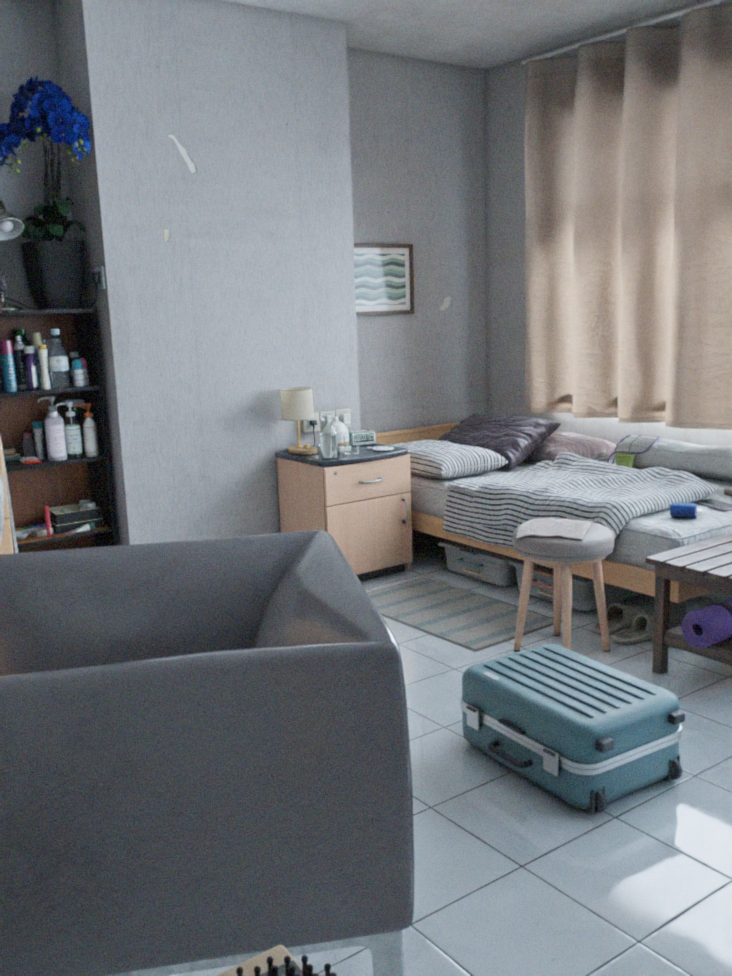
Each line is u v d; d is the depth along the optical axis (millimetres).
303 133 3932
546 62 4352
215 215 3750
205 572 1760
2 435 3675
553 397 4677
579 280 4326
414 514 4130
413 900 1314
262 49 3767
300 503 3949
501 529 3671
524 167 4752
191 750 1201
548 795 2223
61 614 1723
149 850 1216
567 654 2514
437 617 3494
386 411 4808
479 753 2441
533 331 4631
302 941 1288
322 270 4083
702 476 3923
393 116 4574
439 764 2390
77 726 1169
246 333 3907
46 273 3495
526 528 3037
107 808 1194
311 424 4111
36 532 3651
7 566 1750
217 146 3713
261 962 592
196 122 3647
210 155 3701
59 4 3515
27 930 1208
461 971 1649
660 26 4008
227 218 3782
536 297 4590
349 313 4199
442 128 4761
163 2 3504
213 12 3624
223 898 1250
